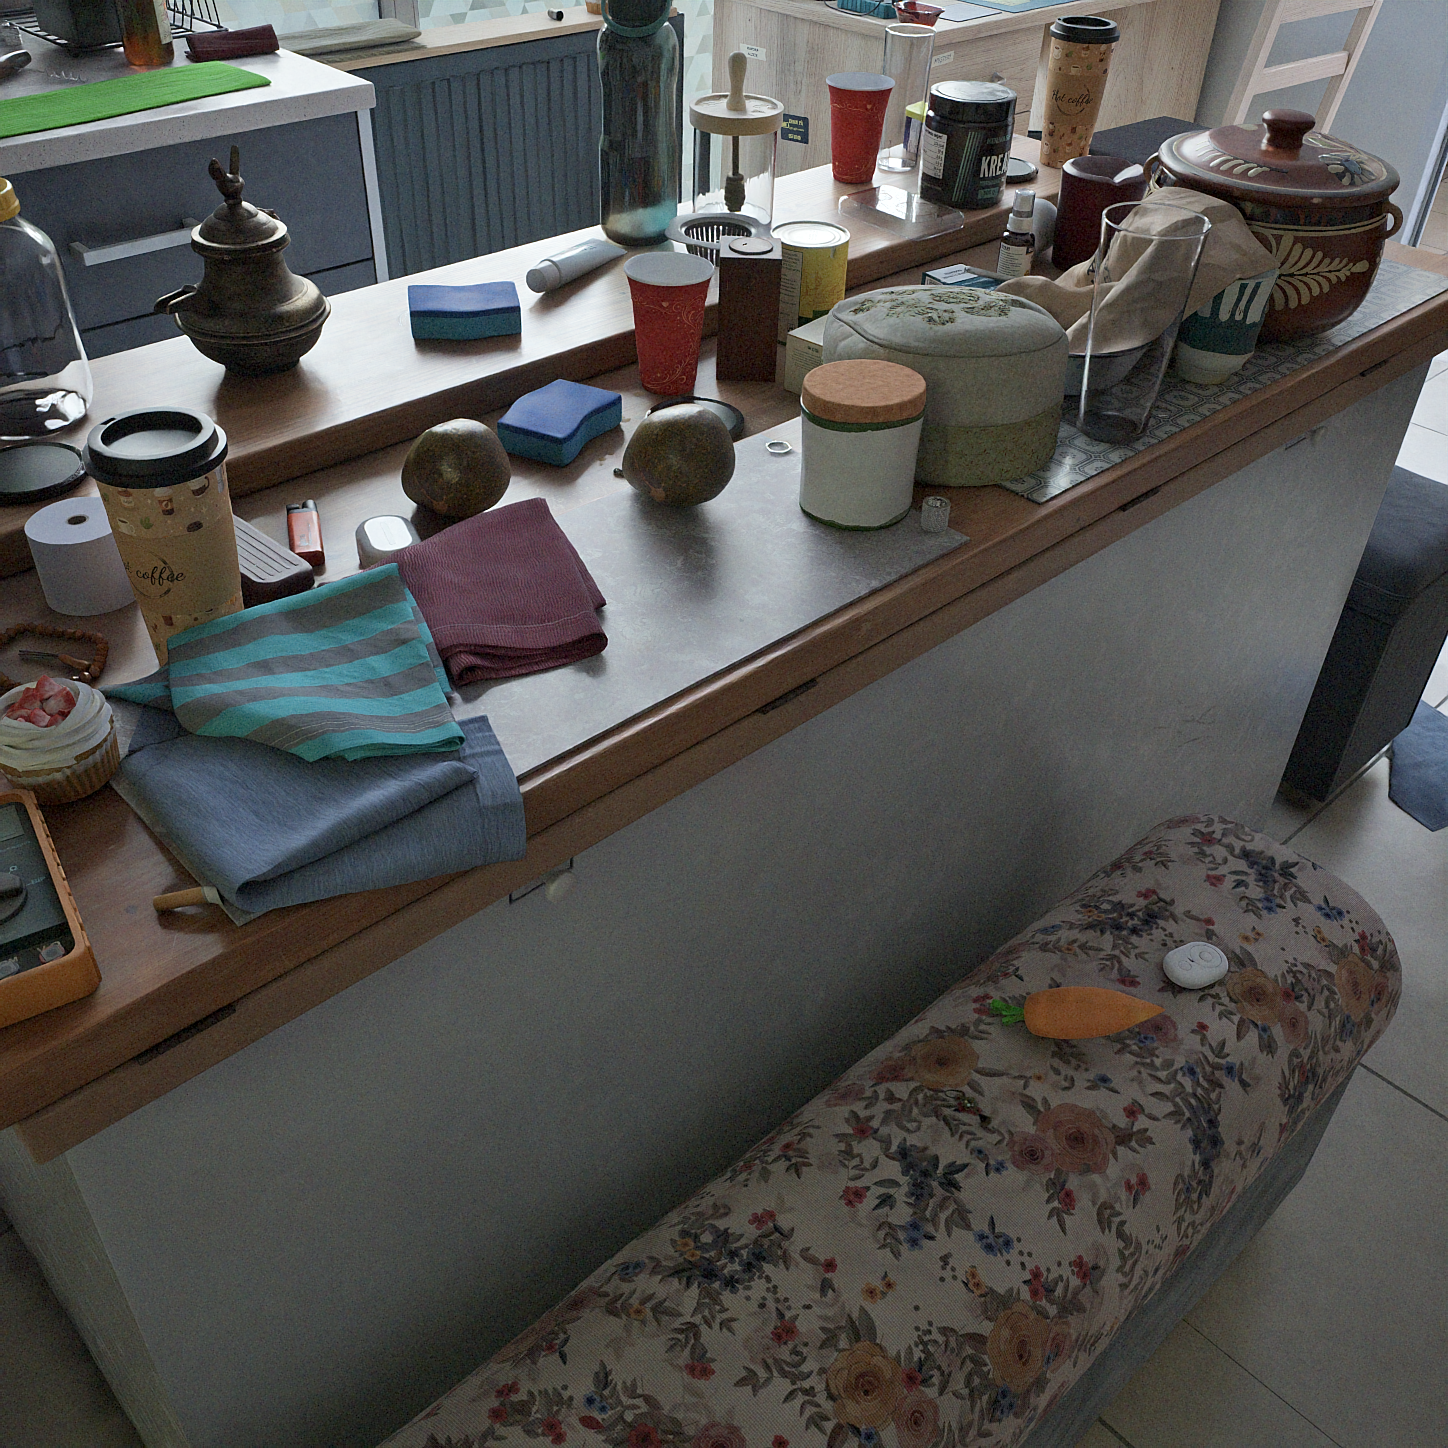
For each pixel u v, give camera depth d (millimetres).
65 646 938
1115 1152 1080
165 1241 788
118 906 704
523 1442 889
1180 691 1502
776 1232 1010
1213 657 1523
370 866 722
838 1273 985
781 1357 939
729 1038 1151
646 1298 972
